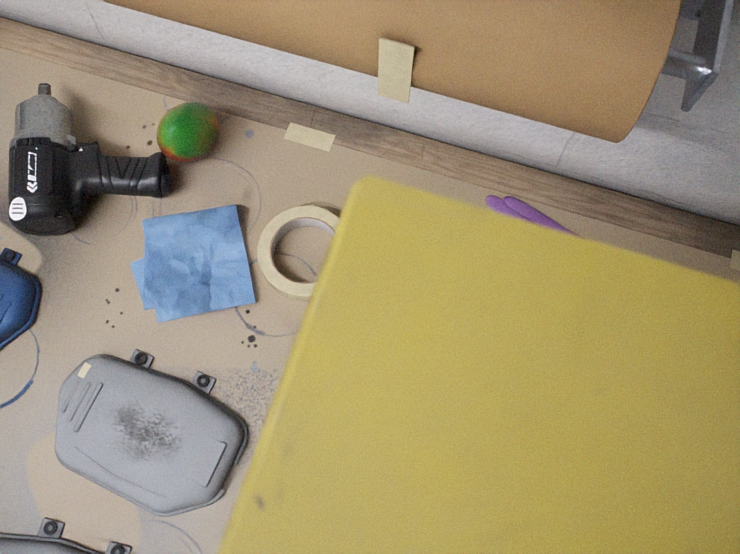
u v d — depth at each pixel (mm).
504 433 167
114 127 859
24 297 769
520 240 183
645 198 832
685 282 179
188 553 700
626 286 179
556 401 170
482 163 840
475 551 159
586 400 170
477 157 842
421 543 159
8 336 766
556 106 481
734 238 806
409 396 170
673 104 658
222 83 878
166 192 805
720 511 161
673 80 628
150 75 883
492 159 841
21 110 794
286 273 796
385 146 848
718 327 175
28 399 751
